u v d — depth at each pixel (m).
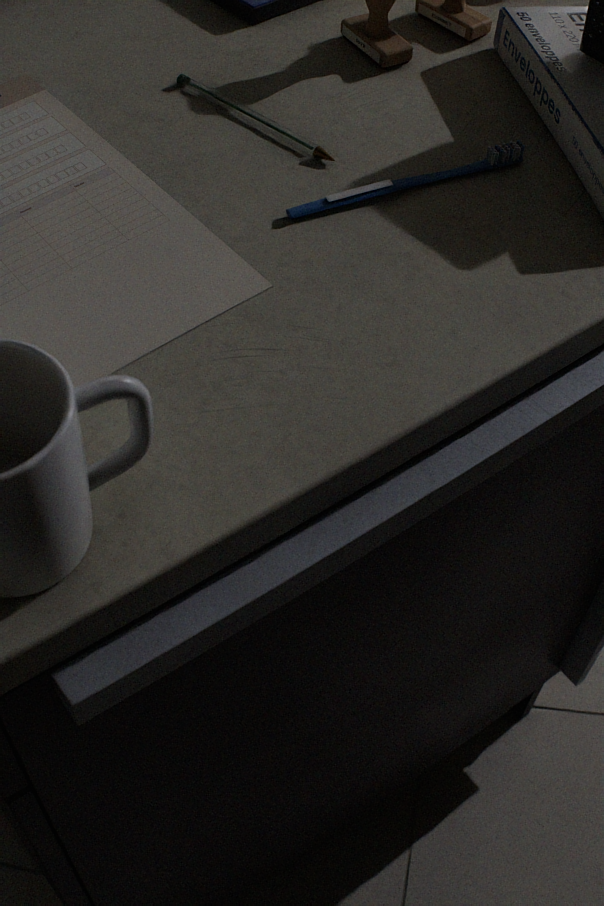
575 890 1.144
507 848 1.177
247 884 1.050
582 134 0.700
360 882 1.152
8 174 0.710
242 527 0.548
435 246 0.676
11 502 0.456
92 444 0.574
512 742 1.259
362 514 0.590
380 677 0.836
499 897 1.141
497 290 0.654
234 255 0.664
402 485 0.603
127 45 0.812
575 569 0.972
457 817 1.201
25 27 0.831
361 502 0.595
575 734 1.265
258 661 0.672
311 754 0.867
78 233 0.673
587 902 1.135
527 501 0.771
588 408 0.662
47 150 0.726
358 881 1.153
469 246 0.677
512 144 0.721
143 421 0.514
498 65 0.810
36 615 0.512
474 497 0.705
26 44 0.814
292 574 0.567
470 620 0.877
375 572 0.688
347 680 0.795
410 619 0.787
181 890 0.929
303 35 0.826
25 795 0.614
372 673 0.818
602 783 1.226
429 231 0.684
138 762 0.670
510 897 1.141
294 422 0.587
